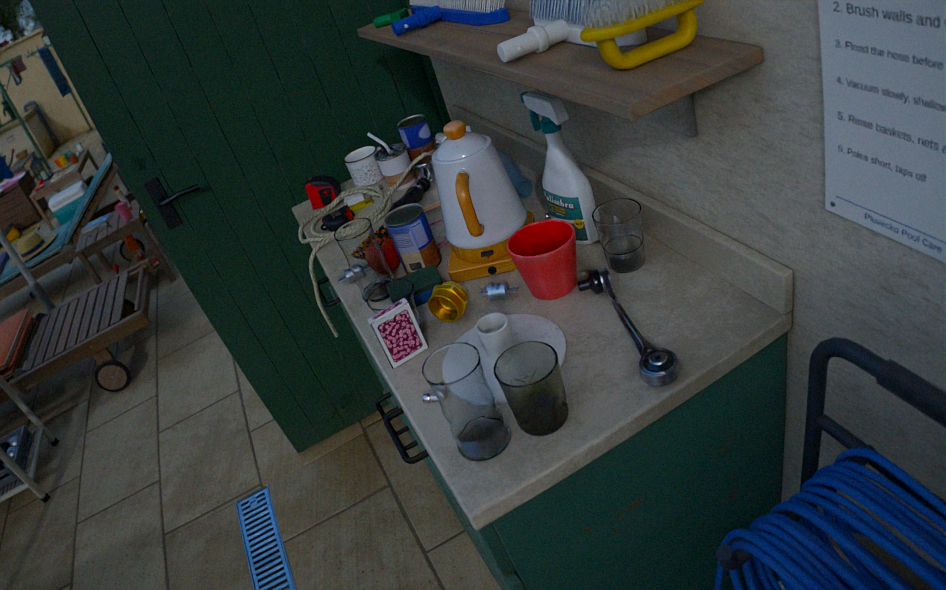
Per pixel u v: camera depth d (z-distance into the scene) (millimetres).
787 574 562
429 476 1968
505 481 766
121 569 1952
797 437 991
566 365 901
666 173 993
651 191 1061
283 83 1661
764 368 903
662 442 864
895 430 760
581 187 1067
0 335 2884
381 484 1992
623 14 661
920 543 527
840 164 654
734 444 956
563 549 872
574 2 863
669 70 680
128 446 2510
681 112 838
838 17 560
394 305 971
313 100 1717
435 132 1918
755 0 650
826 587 531
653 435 847
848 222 688
